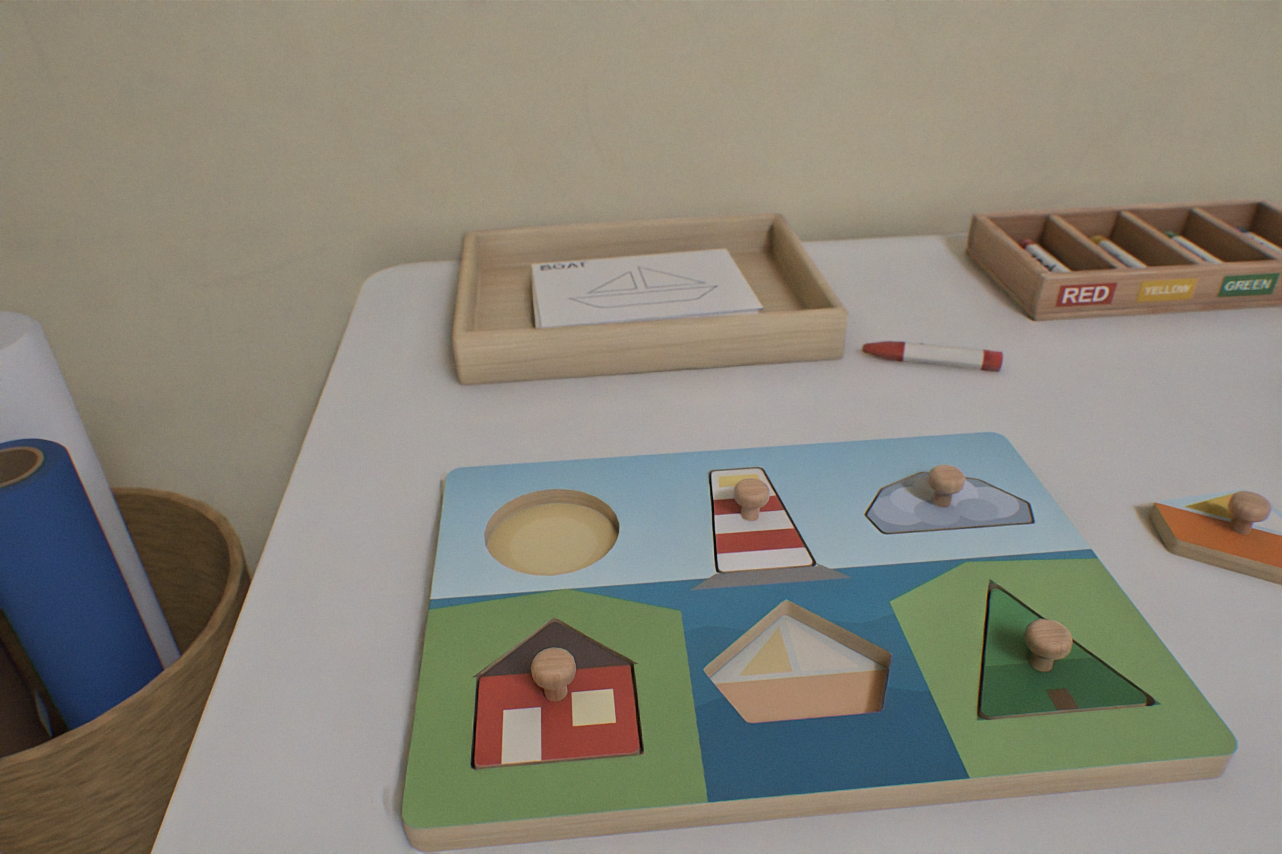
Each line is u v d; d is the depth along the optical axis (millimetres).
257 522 898
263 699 375
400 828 326
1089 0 697
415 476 501
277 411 831
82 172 701
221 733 361
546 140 719
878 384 572
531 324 637
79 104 674
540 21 671
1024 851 314
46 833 542
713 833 322
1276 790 331
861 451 488
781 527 437
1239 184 792
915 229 788
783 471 475
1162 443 513
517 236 708
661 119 718
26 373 557
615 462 484
